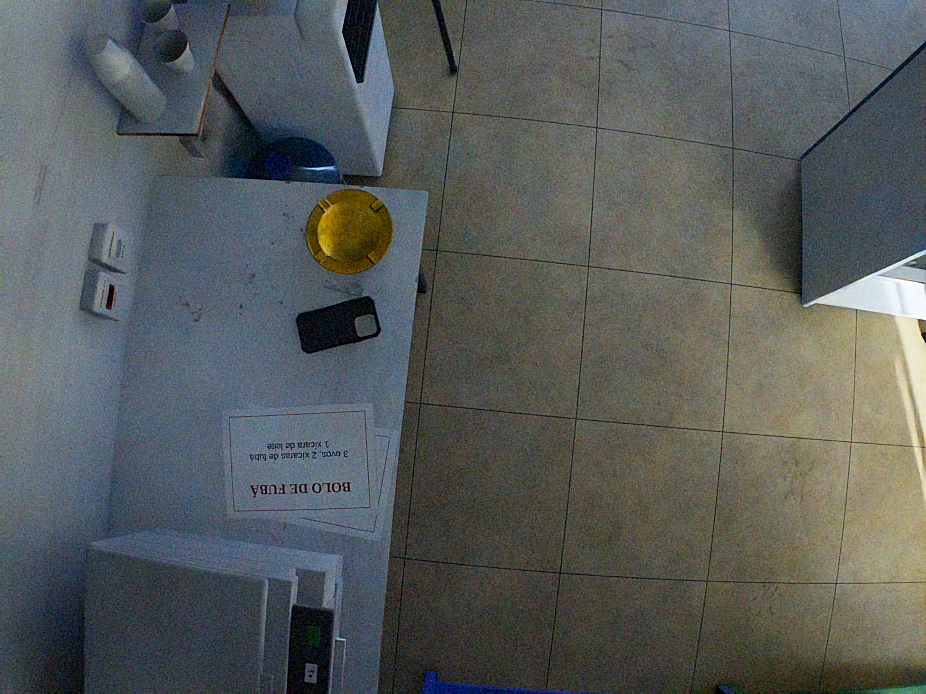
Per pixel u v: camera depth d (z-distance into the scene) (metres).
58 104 1.087
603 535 2.237
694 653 2.196
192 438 1.470
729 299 2.317
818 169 2.222
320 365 1.487
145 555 1.127
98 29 1.162
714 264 2.329
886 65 2.420
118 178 1.359
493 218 2.342
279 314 1.498
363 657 1.424
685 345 2.301
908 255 1.646
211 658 1.087
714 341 2.302
